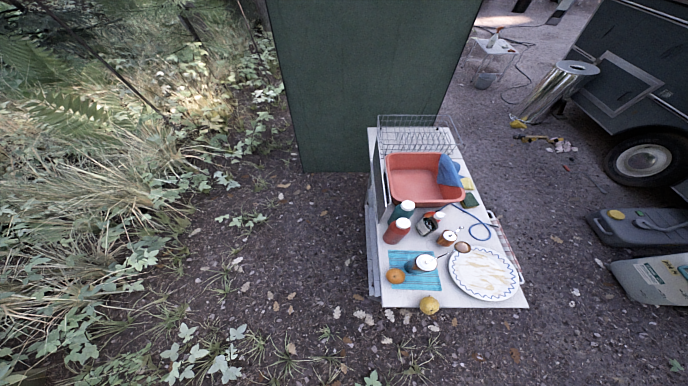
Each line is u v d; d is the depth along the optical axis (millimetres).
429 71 1219
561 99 2279
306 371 1252
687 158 1624
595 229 1745
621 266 1498
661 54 1721
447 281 838
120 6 4137
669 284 1270
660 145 1770
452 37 1059
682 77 1612
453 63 1175
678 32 1633
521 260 1636
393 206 1046
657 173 1785
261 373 1145
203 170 2028
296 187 2060
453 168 1008
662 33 1716
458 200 903
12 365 1181
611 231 1639
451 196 999
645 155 1845
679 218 1664
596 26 2171
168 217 1843
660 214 1686
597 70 2070
